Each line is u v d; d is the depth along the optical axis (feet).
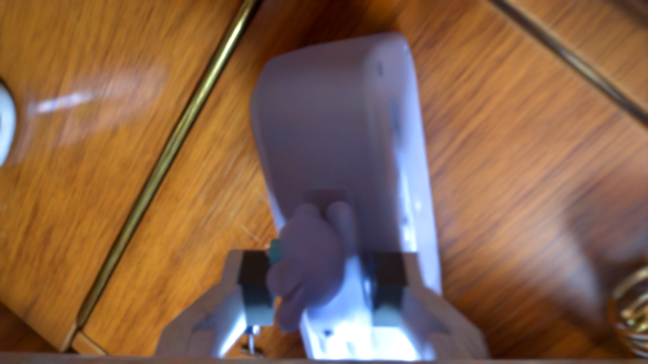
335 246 0.450
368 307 0.495
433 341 0.389
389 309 0.464
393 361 0.347
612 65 0.608
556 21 0.611
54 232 1.062
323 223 0.455
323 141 0.487
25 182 1.035
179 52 0.801
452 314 0.415
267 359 0.347
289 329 0.410
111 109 0.889
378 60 0.485
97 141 0.927
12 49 0.914
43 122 0.955
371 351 0.513
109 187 0.960
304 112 0.484
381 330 0.548
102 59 0.855
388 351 0.556
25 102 0.952
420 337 0.443
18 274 1.161
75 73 0.886
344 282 0.483
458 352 0.380
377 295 0.454
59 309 1.157
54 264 1.102
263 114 0.501
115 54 0.843
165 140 0.874
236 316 0.453
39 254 1.107
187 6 0.767
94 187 0.973
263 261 0.472
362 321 0.486
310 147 0.494
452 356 0.377
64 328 1.178
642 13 0.456
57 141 0.961
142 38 0.814
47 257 1.101
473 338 0.392
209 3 0.753
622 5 0.499
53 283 1.128
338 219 0.469
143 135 0.886
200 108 0.878
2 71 0.943
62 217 1.036
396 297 0.455
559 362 0.348
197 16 0.767
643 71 0.600
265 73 0.514
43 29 0.874
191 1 0.761
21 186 1.044
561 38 0.617
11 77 0.941
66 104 0.919
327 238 0.446
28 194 1.046
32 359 0.339
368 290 0.525
